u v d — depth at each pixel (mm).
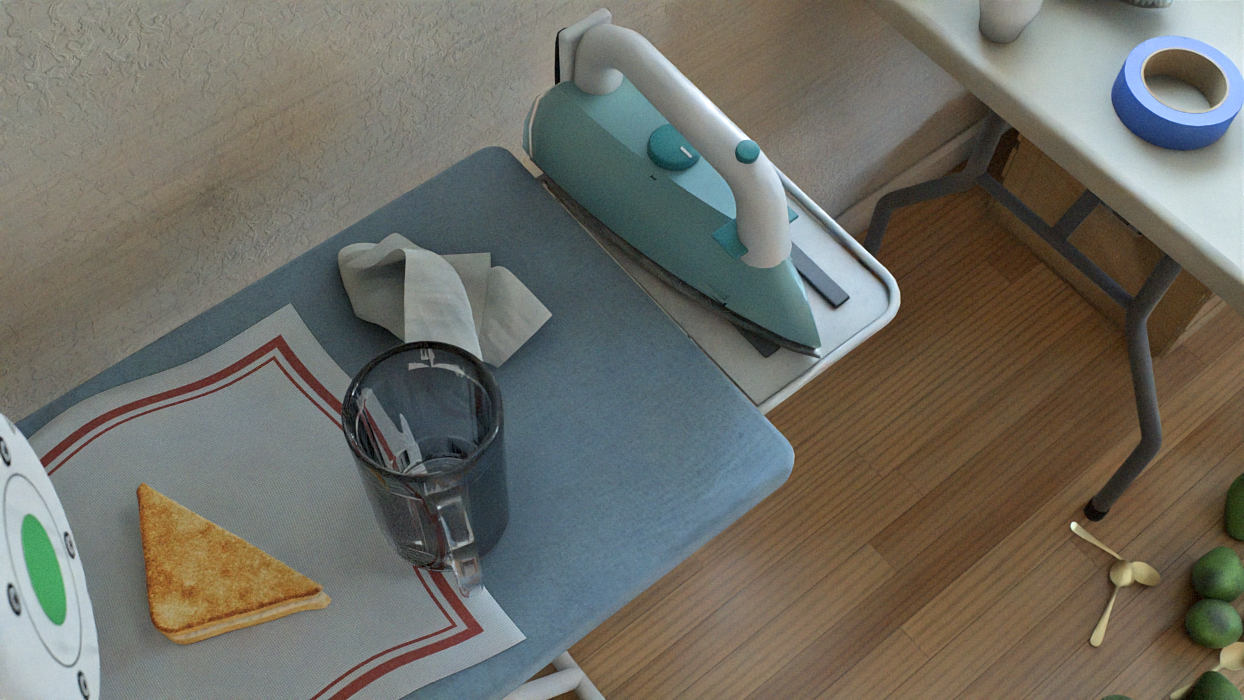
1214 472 1873
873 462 1869
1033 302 2013
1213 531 1827
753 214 869
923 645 1734
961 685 1709
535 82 1225
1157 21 1298
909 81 1798
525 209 992
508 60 1174
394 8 1030
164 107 947
